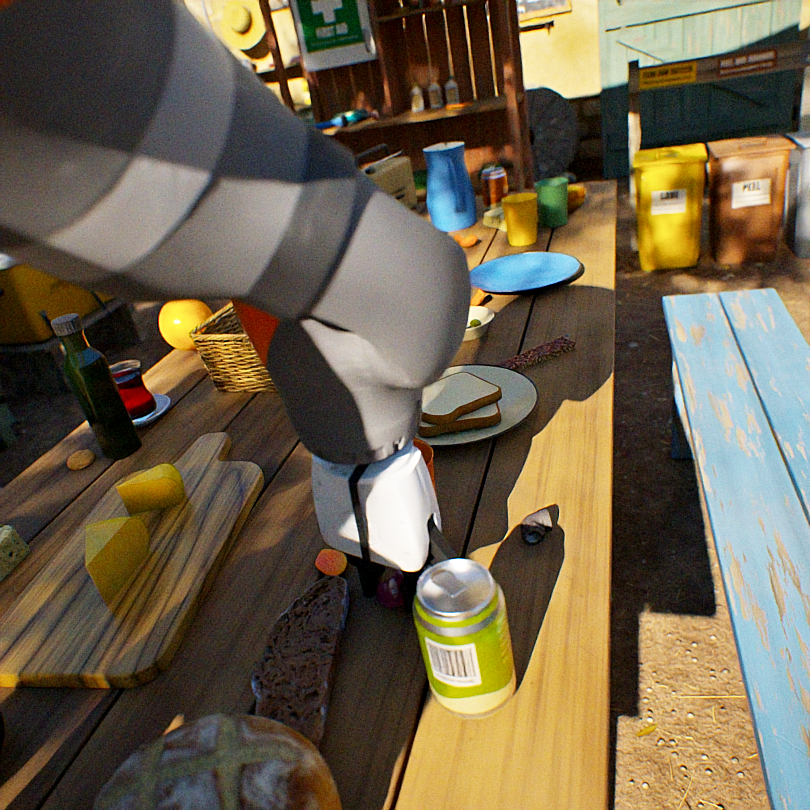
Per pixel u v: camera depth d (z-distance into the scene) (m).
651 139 4.846
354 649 0.599
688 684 1.349
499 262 1.411
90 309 3.397
